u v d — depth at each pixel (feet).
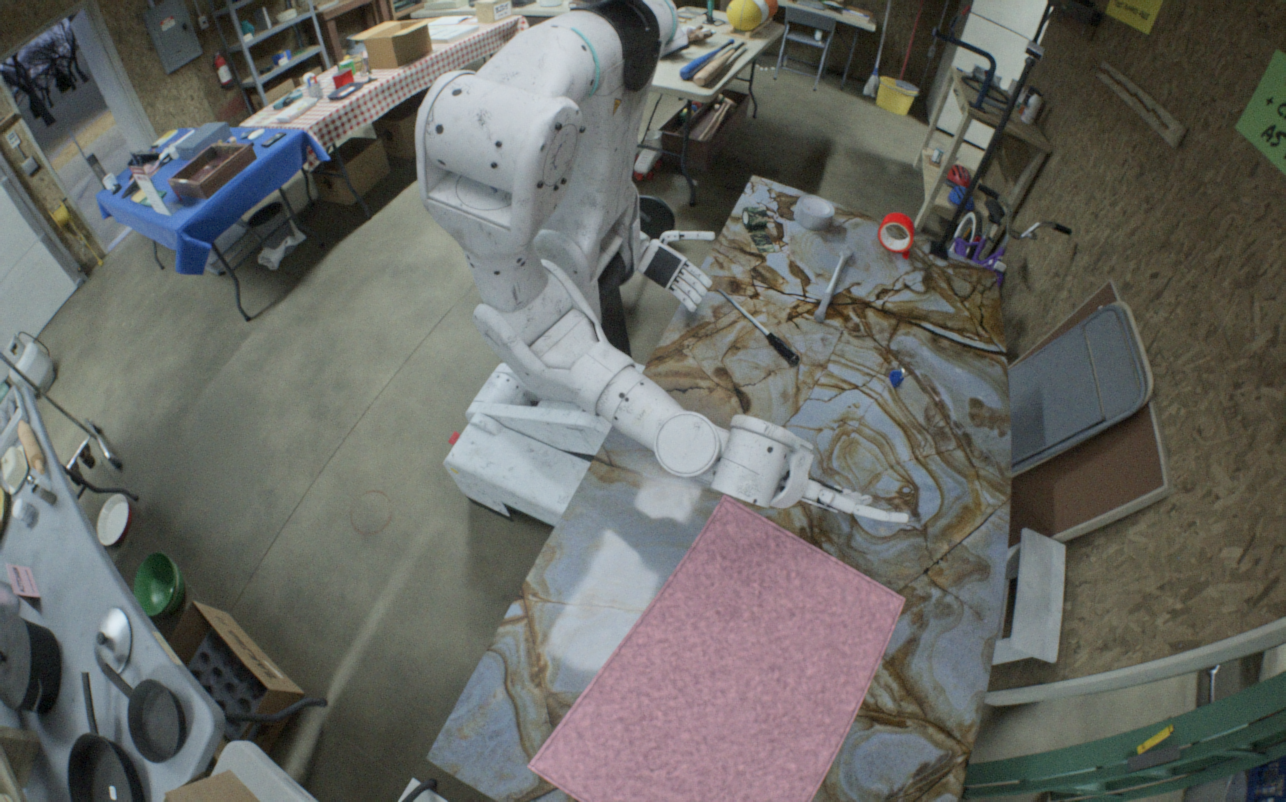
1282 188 1.208
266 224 6.939
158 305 7.164
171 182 4.844
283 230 7.338
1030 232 4.910
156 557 4.256
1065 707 3.710
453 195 1.498
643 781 1.854
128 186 5.423
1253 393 1.620
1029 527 3.910
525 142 1.224
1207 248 2.222
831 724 1.974
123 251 8.476
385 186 8.804
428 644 4.399
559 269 2.071
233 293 7.205
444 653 4.362
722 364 3.160
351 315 6.804
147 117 7.954
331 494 5.239
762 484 1.809
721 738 1.965
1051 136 5.689
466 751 1.907
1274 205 1.331
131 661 1.929
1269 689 0.861
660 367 3.137
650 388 1.994
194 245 4.734
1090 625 2.780
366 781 3.542
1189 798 2.324
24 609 1.866
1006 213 6.963
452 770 1.848
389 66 6.933
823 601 2.326
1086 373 3.549
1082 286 4.467
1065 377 3.840
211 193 4.846
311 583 4.636
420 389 6.075
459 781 3.660
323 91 6.650
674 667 2.161
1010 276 6.782
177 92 8.439
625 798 1.806
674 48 2.082
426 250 7.590
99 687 1.759
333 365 6.282
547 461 4.198
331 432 5.697
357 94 6.321
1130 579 2.518
